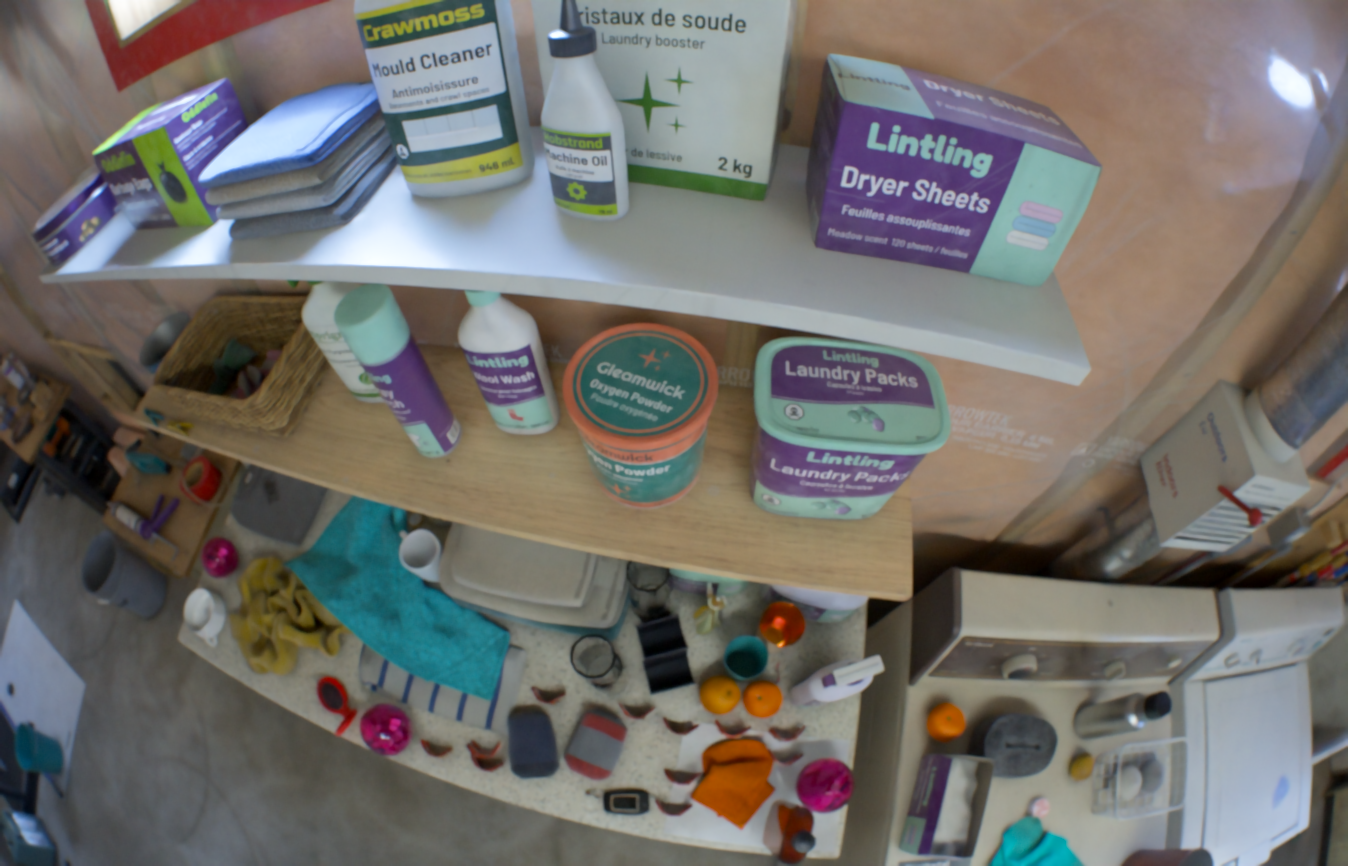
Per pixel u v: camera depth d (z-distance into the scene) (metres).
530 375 0.565
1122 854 0.573
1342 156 0.189
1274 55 0.176
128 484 1.128
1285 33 0.153
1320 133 0.203
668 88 0.305
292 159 0.297
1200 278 0.387
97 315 0.896
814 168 0.331
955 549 0.982
